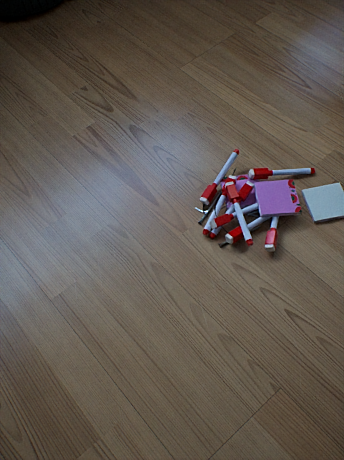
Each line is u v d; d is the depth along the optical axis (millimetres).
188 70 1124
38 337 792
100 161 990
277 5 1236
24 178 978
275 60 1123
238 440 690
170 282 830
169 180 952
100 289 832
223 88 1084
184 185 943
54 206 935
